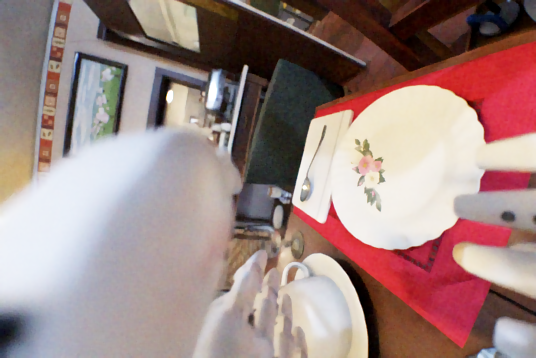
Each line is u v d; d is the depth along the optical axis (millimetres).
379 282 230
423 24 269
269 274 144
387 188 235
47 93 1511
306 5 2054
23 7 1178
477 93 163
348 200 288
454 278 158
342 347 233
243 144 1587
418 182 200
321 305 248
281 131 633
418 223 185
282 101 588
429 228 172
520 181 129
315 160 407
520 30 472
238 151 1585
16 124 1344
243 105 1533
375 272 234
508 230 131
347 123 327
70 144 1625
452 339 149
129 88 1693
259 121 596
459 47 796
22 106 1363
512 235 131
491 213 61
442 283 166
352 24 313
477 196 66
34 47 1346
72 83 1534
